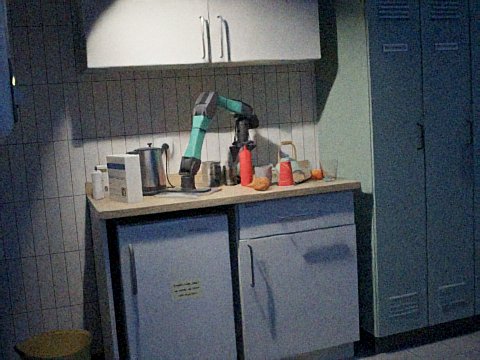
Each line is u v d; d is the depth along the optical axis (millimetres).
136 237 2410
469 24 2840
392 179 2767
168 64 2618
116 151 2875
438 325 2994
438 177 2853
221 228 2527
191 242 2489
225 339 2580
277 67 3111
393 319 2842
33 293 2805
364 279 2898
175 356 2511
